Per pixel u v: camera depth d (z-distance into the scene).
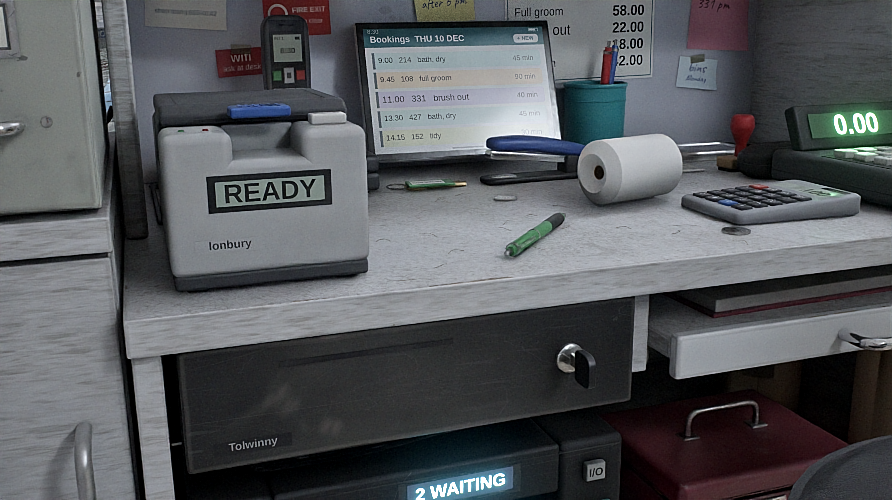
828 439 0.855
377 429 0.606
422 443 0.730
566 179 0.975
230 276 0.577
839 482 0.547
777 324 0.699
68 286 0.532
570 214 0.799
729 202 0.773
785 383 1.026
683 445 0.846
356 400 0.596
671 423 0.892
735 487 0.791
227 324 0.546
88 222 0.524
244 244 0.573
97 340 0.545
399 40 1.002
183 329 0.538
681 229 0.737
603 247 0.681
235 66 0.985
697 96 1.192
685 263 0.649
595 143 0.813
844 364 1.101
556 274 0.615
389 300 0.578
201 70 0.975
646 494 0.831
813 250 0.686
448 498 0.700
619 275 0.632
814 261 0.689
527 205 0.840
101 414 0.556
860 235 0.709
